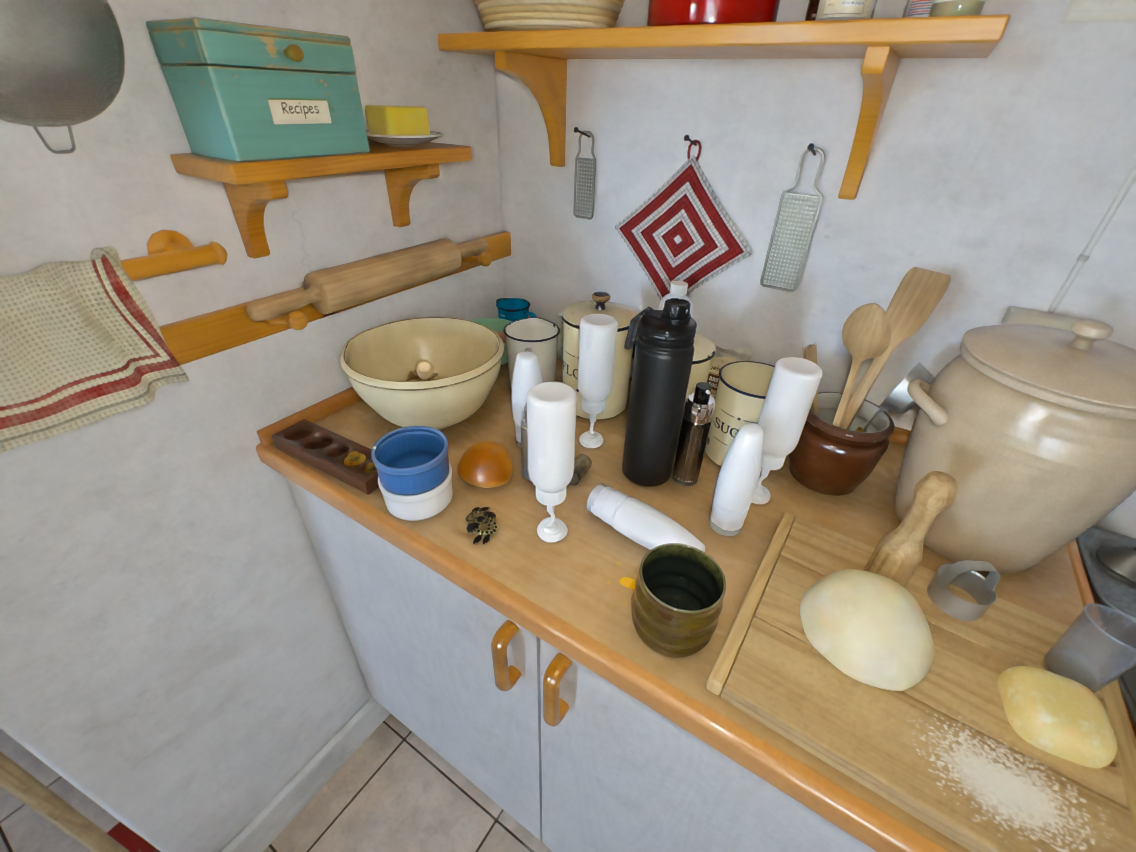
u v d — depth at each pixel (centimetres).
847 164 66.6
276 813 103.9
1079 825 36.3
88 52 47.9
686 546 49.4
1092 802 37.6
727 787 49.9
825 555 57.3
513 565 57.2
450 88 83.8
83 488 58.9
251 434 74.1
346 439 72.7
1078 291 62.0
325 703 107.8
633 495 67.9
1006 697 43.3
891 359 77.0
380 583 78.0
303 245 71.5
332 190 72.5
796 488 70.3
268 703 94.1
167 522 68.1
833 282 76.5
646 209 86.0
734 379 75.0
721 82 72.4
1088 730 39.3
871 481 72.1
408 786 114.8
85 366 49.9
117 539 63.7
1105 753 38.7
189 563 72.6
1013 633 49.5
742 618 50.0
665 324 57.0
